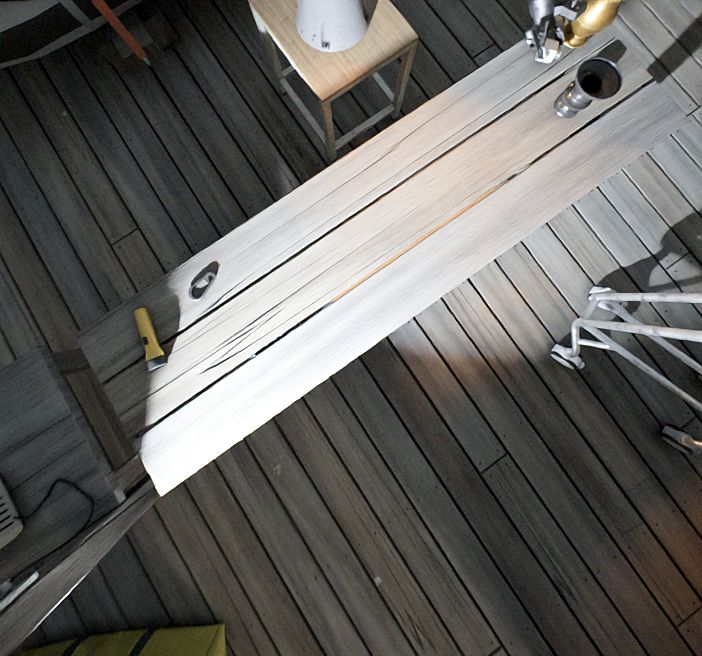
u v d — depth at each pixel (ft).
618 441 5.170
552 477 5.111
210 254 3.446
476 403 5.267
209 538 5.043
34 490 3.279
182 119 5.973
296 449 5.202
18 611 2.197
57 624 4.907
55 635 4.888
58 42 4.649
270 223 3.484
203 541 5.038
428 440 5.198
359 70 4.001
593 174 3.520
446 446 5.184
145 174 5.840
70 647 4.581
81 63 6.131
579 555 5.052
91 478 3.288
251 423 3.219
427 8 6.212
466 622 4.860
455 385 5.307
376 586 5.020
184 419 3.230
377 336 3.318
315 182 3.539
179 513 5.093
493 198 3.496
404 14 6.200
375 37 4.057
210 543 5.033
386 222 3.473
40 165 5.873
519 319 5.433
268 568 4.980
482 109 3.631
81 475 3.293
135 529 5.070
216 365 3.296
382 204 3.499
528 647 4.811
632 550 4.967
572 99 3.397
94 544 2.823
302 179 5.794
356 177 3.542
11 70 6.127
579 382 5.293
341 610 4.898
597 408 5.238
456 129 3.603
